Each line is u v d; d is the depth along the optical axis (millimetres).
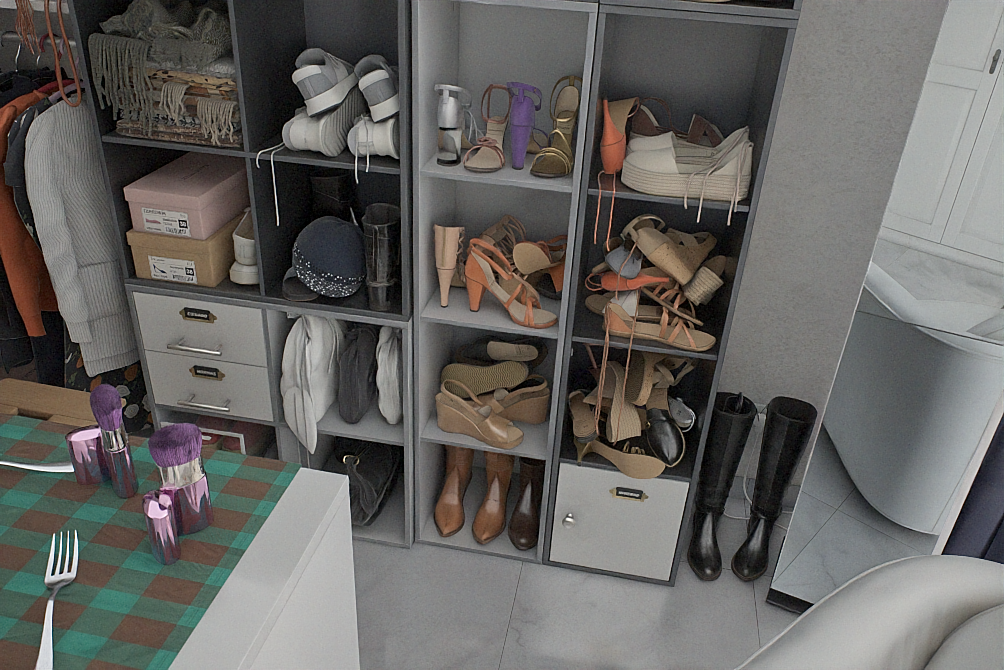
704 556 2168
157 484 920
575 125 1775
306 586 863
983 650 1202
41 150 1797
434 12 1633
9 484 907
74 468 902
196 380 2033
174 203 1816
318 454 2378
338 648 1010
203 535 855
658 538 2049
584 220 1670
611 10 1464
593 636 1971
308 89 1631
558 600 2063
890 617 1214
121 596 780
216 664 721
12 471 926
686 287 1846
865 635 1184
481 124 1957
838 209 1972
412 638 1939
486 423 2000
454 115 1659
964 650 1225
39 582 789
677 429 1982
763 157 1542
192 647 735
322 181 1968
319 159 1689
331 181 1969
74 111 1843
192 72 1682
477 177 1667
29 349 2140
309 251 1867
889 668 1233
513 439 2002
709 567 2140
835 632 1184
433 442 2030
